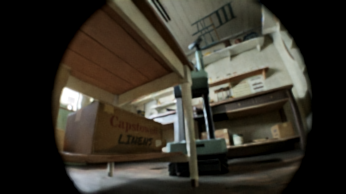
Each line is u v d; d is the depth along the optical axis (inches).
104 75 32.95
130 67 31.16
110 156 12.09
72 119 16.14
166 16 72.68
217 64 107.40
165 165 65.74
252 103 63.00
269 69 84.50
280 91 57.48
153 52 27.10
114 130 15.07
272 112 76.38
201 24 88.47
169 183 26.88
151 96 123.58
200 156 34.83
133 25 16.14
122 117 16.77
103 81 35.65
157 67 32.23
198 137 96.57
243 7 77.49
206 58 104.44
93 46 22.98
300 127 48.30
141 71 33.22
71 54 23.34
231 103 68.50
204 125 97.05
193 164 24.10
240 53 99.58
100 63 28.20
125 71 32.48
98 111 13.45
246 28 95.95
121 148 15.47
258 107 63.51
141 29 17.18
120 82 37.27
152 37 19.85
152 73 34.52
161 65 31.69
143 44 24.64
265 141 55.85
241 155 77.99
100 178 32.10
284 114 69.52
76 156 9.00
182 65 31.58
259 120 79.16
